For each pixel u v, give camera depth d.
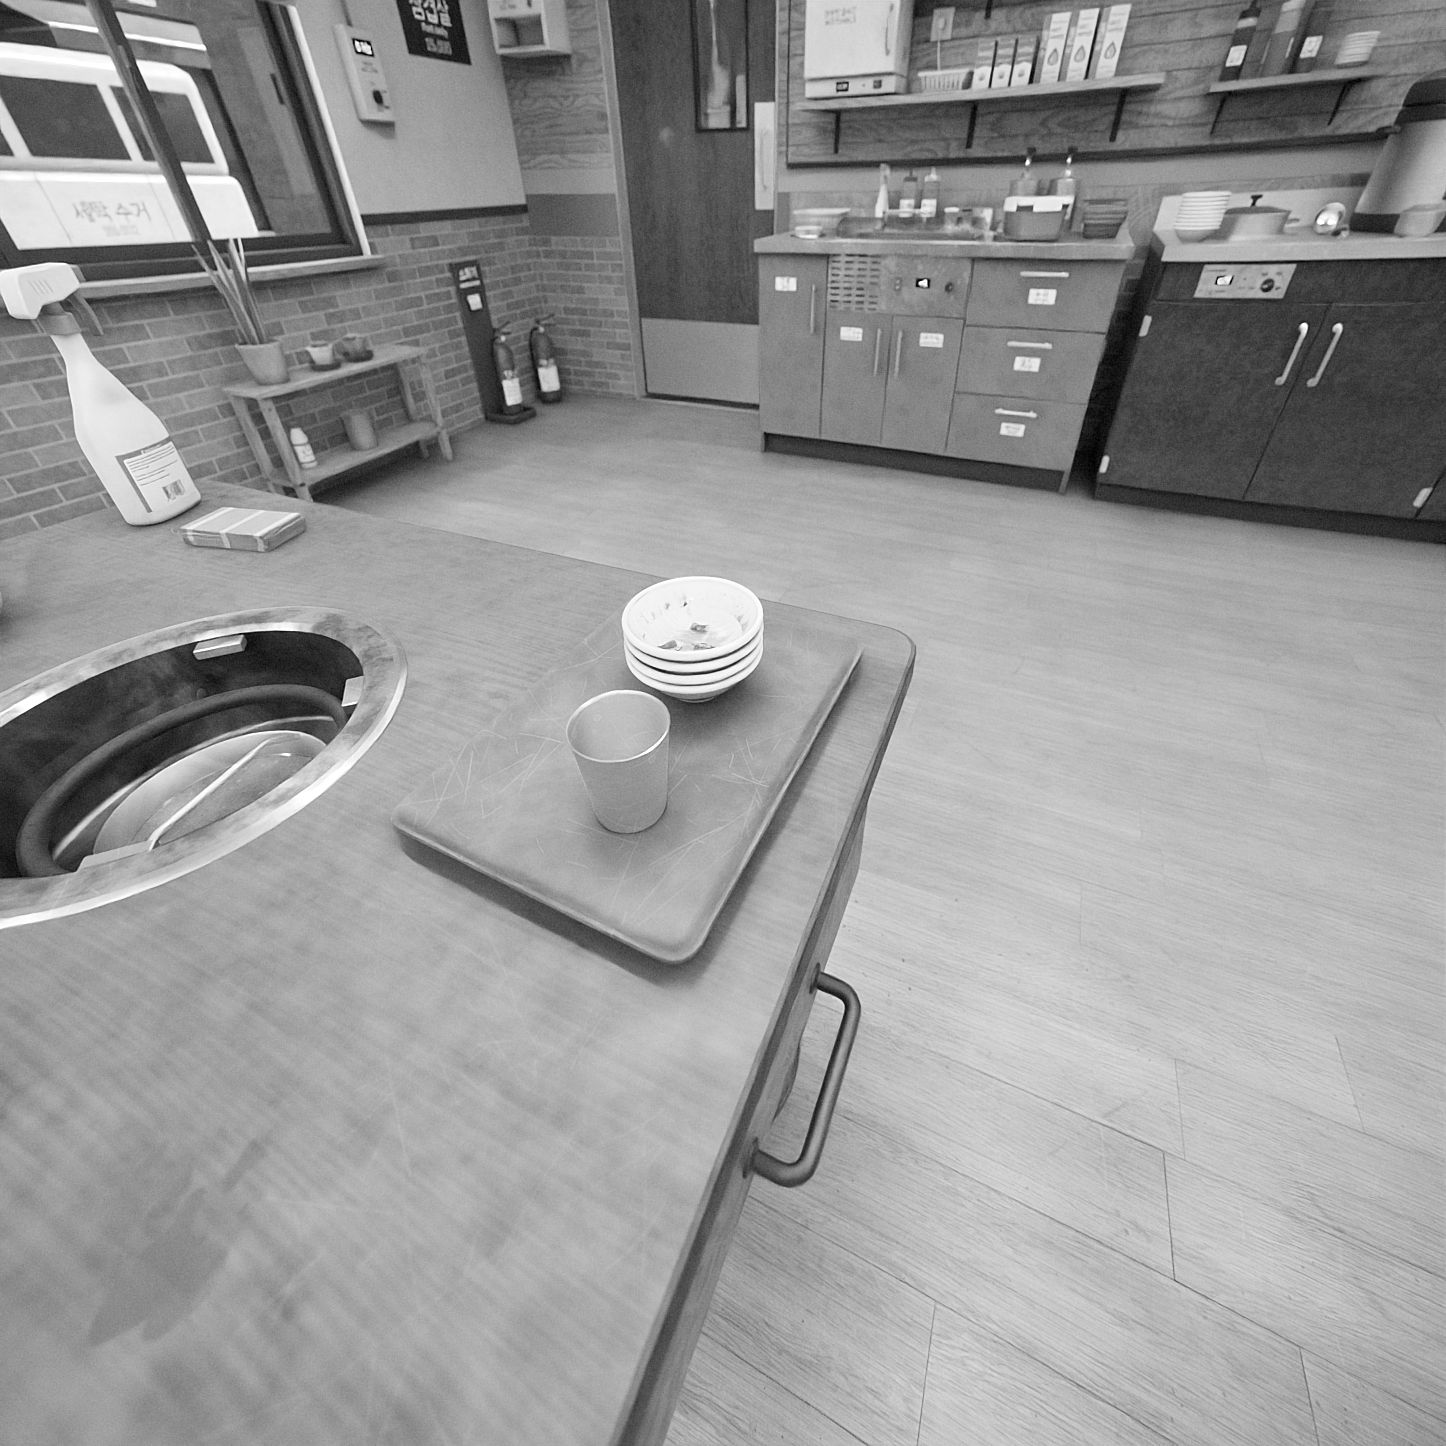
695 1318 0.338
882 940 1.237
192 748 0.730
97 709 0.653
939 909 1.285
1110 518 2.673
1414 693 1.766
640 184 3.569
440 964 0.399
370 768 0.532
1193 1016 1.113
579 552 2.518
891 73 2.662
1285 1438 0.756
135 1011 0.381
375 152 2.987
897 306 2.729
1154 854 1.374
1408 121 2.109
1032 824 1.445
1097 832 1.423
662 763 0.448
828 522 2.683
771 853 0.459
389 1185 0.312
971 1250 0.879
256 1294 0.284
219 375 2.608
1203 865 1.351
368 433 2.976
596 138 3.491
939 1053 1.076
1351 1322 0.828
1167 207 2.684
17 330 2.112
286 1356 0.269
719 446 3.442
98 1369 0.270
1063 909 1.278
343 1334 0.273
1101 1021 1.109
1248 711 1.724
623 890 0.434
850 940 1.239
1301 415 2.338
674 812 0.485
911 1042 1.091
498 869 0.438
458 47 3.258
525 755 0.536
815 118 3.024
